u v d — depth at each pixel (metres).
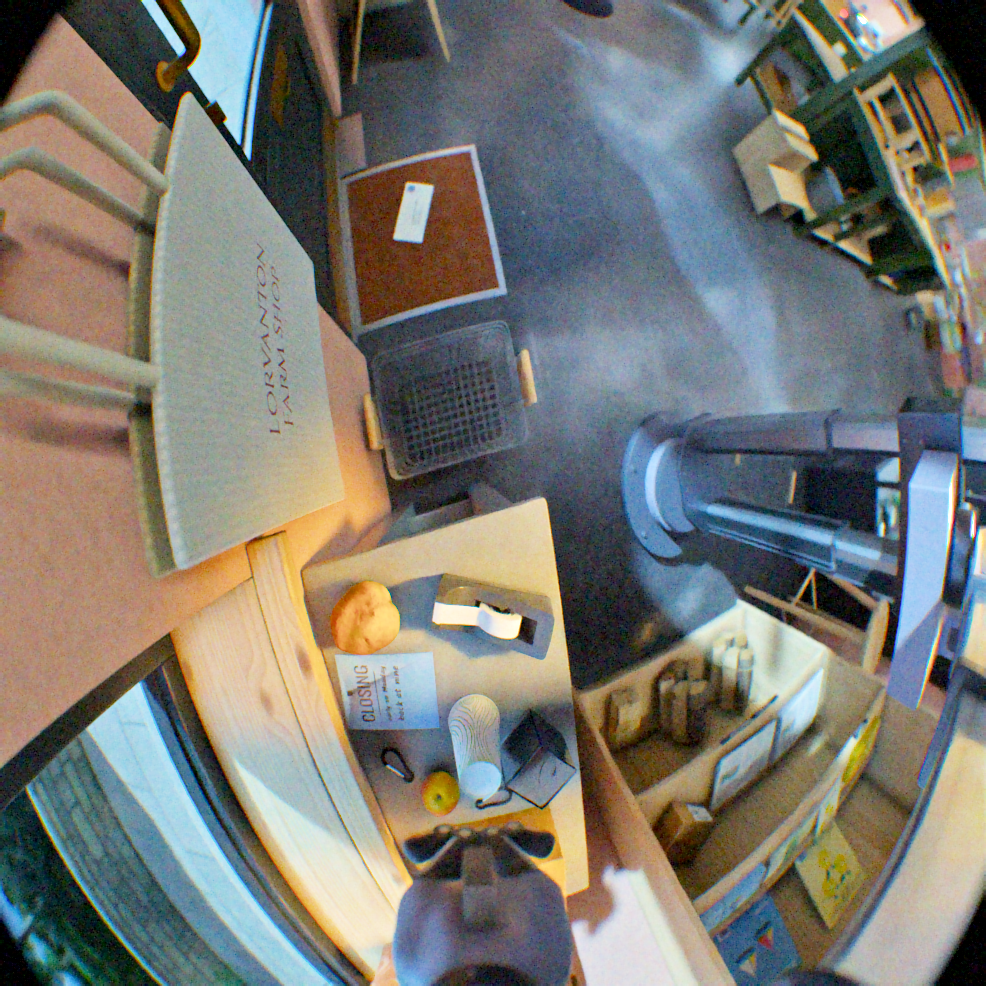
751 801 0.798
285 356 0.319
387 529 0.731
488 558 0.454
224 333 0.201
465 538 0.448
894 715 0.440
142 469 0.139
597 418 1.229
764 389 1.312
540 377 1.191
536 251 1.141
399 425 1.155
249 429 0.235
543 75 1.041
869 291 1.406
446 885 0.128
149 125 0.108
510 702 0.480
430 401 1.122
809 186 1.045
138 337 0.131
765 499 1.370
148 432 0.145
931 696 0.432
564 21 0.995
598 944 0.629
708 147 1.152
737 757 0.772
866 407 1.472
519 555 0.459
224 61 0.774
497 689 0.476
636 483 1.223
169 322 0.135
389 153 1.030
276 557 0.313
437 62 0.985
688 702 1.156
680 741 1.187
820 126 0.689
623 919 0.675
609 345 1.206
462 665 0.466
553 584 0.468
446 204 1.080
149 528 0.141
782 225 1.243
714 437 1.007
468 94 1.026
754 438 0.816
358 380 0.974
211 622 0.309
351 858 0.361
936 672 0.445
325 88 0.807
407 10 0.907
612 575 1.298
